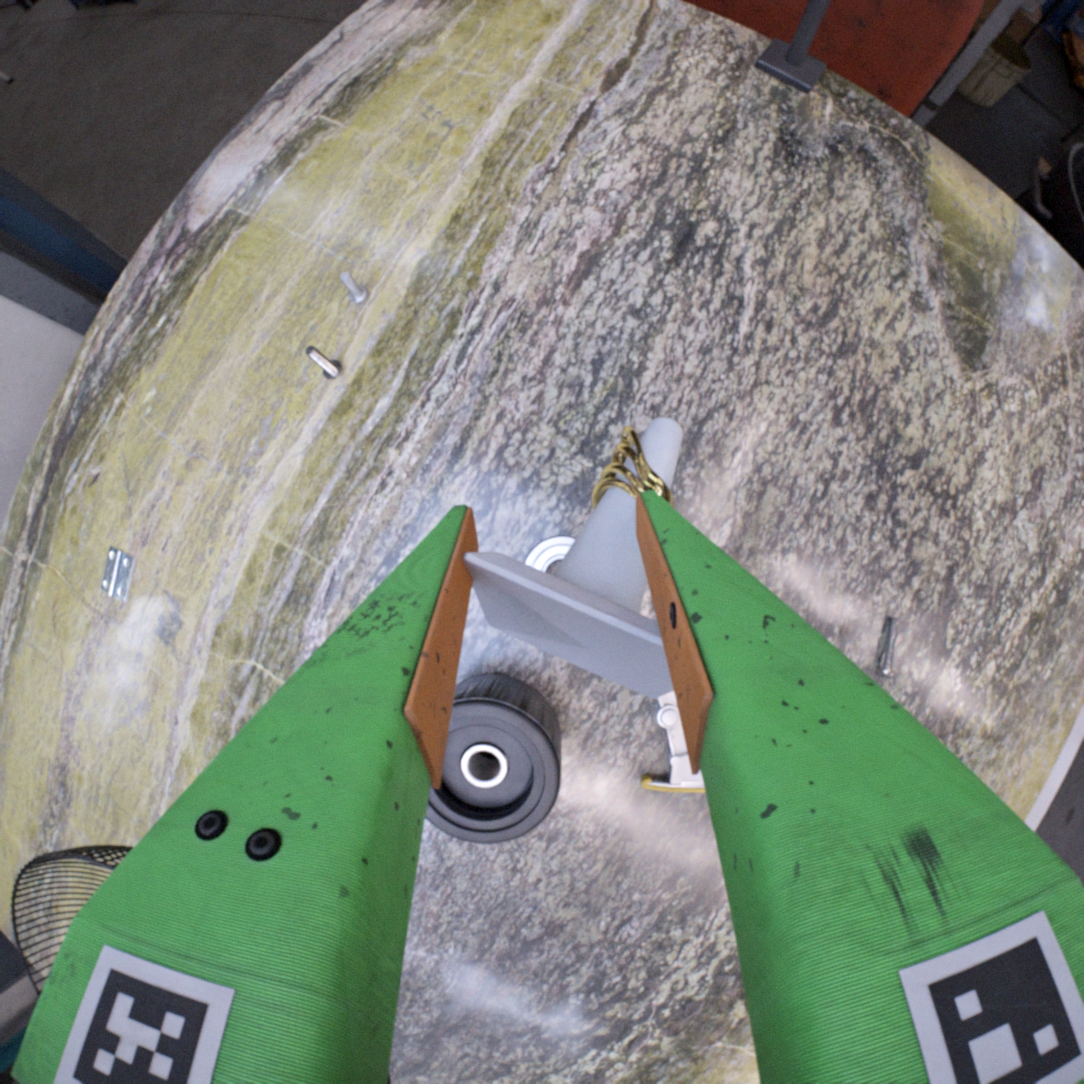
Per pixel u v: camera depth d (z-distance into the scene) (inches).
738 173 14.51
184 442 14.92
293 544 14.67
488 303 14.66
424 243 14.79
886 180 14.32
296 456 14.74
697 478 14.31
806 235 14.38
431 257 14.77
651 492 5.01
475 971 14.13
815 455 14.20
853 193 14.35
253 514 14.75
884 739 2.16
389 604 3.67
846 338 14.25
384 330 14.75
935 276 14.17
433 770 3.06
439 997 14.14
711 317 14.42
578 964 14.02
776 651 2.85
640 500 4.93
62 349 17.40
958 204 14.19
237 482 14.80
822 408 14.23
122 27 55.05
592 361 14.50
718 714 2.61
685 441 14.35
